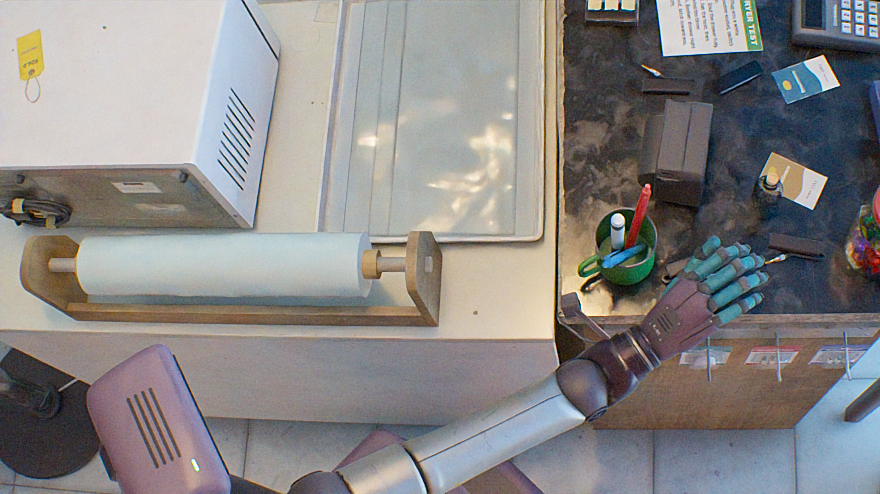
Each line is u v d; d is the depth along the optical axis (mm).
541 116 1548
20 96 1468
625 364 1173
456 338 1477
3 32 1524
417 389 1836
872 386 1950
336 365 1692
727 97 1377
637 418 2067
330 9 1734
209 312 1498
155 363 984
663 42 1426
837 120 1334
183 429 952
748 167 1334
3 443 2439
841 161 1312
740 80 1371
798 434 2120
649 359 1172
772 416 1998
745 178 1329
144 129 1399
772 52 1390
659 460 2160
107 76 1447
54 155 1414
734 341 1465
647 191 1214
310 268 1376
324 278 1376
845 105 1340
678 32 1428
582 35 1456
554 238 1504
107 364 1828
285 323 1523
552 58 1617
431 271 1391
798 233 1287
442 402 1938
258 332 1537
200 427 959
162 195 1472
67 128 1427
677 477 2139
